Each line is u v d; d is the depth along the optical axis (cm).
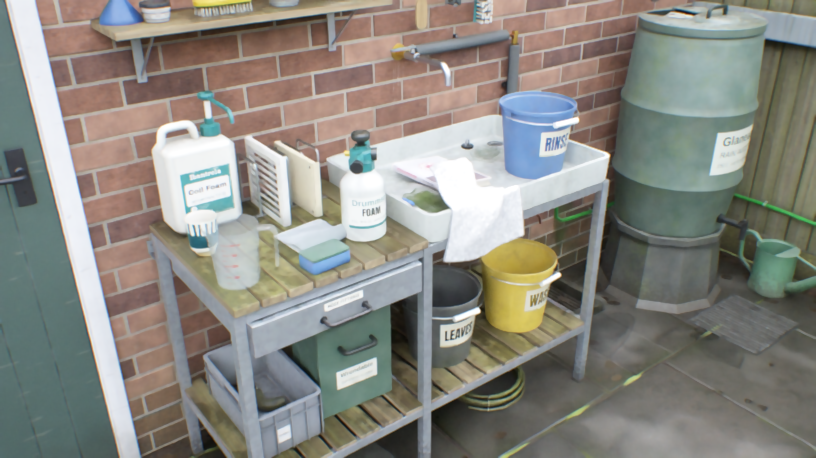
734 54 259.3
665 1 311.6
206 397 216.7
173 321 209.3
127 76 186.8
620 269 313.4
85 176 189.2
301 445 198.5
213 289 167.0
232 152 189.4
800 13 295.0
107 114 187.0
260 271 174.1
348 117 233.1
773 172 322.3
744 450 233.0
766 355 277.9
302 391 205.2
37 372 200.6
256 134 215.5
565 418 247.4
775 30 297.6
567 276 331.4
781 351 280.1
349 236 187.5
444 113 258.0
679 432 240.6
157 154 182.5
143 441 230.0
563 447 234.6
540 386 262.1
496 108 272.5
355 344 203.2
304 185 200.1
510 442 236.8
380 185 182.8
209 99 182.1
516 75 265.1
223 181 189.6
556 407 251.9
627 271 310.6
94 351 208.5
